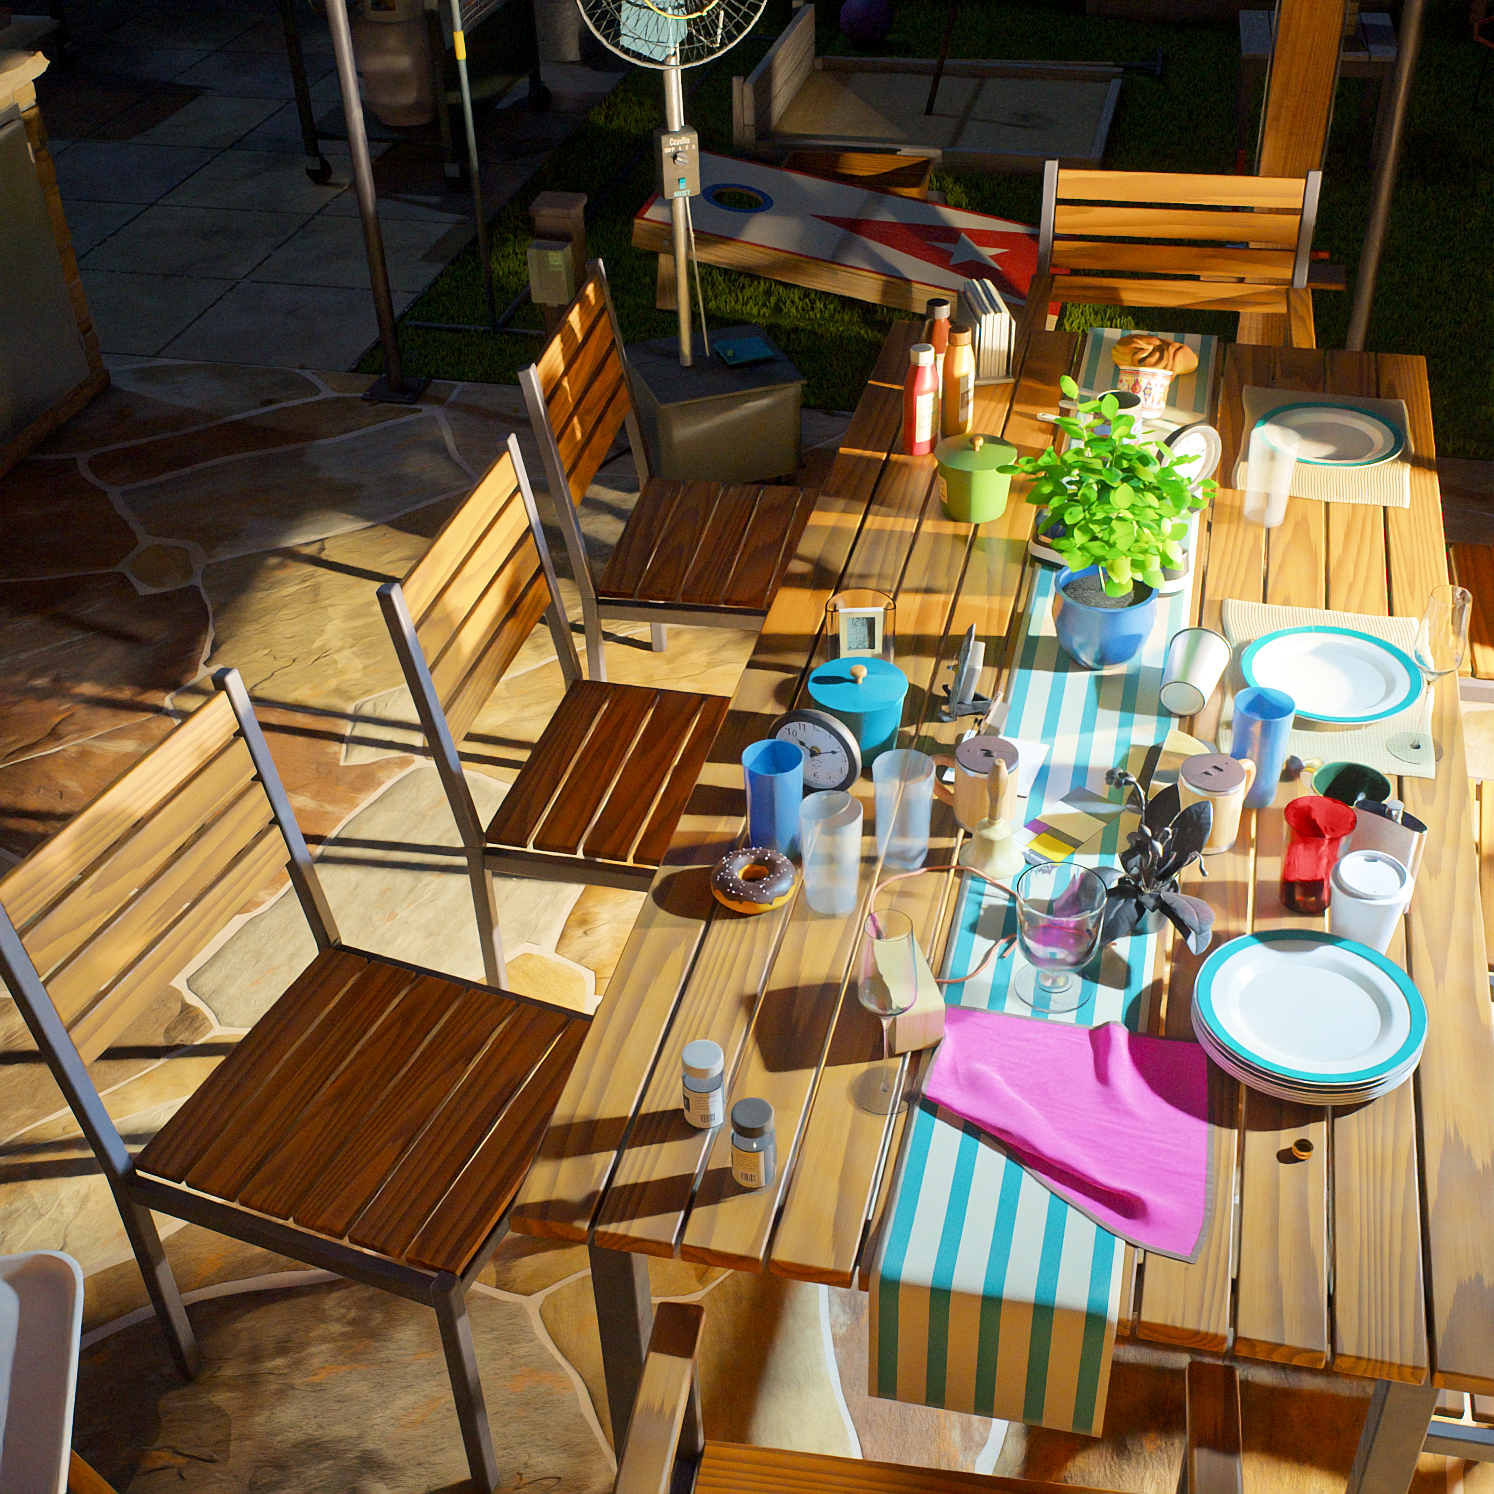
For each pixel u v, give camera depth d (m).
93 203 6.463
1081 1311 1.838
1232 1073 2.067
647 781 3.043
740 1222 1.947
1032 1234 1.922
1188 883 2.355
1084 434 2.623
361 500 4.724
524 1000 2.666
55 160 6.824
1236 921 2.297
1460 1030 2.140
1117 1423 2.576
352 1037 2.595
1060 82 7.092
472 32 6.457
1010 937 2.274
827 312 5.540
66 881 2.279
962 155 6.404
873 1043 2.147
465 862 3.574
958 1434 2.569
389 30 6.260
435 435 4.999
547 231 4.759
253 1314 2.758
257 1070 2.549
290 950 3.388
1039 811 2.476
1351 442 3.266
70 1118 3.076
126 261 6.033
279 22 8.185
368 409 5.134
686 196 4.314
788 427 4.587
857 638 2.696
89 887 2.314
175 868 2.447
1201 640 2.649
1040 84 7.081
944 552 3.017
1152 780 2.459
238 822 2.549
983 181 6.349
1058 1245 1.909
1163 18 7.813
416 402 5.161
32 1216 2.914
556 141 6.850
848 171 6.300
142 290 5.838
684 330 4.531
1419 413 3.360
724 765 2.577
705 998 2.213
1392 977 2.140
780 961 2.261
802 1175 1.995
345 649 4.179
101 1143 2.368
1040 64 7.334
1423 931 2.274
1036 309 3.958
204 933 2.508
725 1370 2.660
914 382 3.198
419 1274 2.288
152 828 2.402
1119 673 2.728
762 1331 2.710
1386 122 4.210
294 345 5.482
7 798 3.773
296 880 2.687
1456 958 2.234
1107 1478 2.510
